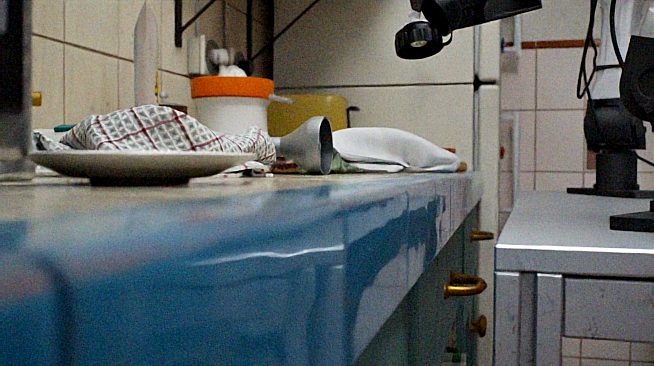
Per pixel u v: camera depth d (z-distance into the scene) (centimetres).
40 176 60.3
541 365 40.2
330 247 20.8
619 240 43.3
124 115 57.1
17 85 26.5
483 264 172.7
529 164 225.4
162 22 133.2
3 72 25.7
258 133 69.4
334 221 21.3
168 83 135.9
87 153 30.7
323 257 20.0
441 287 74.7
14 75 26.3
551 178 223.8
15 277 7.6
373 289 27.8
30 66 28.6
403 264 35.9
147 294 10.2
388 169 97.4
